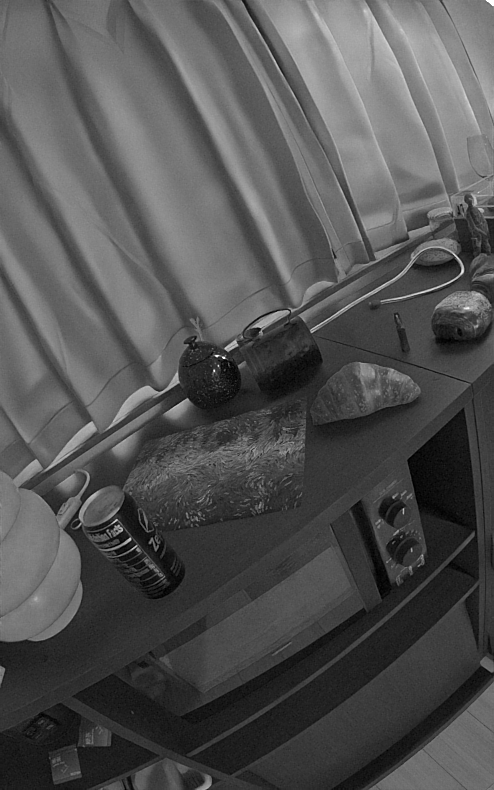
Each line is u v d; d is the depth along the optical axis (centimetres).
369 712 75.4
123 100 65.0
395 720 80.1
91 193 69.4
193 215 78.0
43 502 45.4
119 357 82.7
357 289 98.7
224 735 52.4
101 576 49.6
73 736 54.1
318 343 77.6
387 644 69.2
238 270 86.4
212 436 66.2
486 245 75.6
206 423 70.3
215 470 58.8
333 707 62.8
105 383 79.5
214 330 83.9
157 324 80.7
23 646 43.3
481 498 61.3
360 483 46.3
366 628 59.1
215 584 42.4
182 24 65.6
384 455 48.0
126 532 38.6
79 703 38.8
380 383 53.3
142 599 44.2
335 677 67.8
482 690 83.0
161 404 85.5
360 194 93.0
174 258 76.8
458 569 75.3
